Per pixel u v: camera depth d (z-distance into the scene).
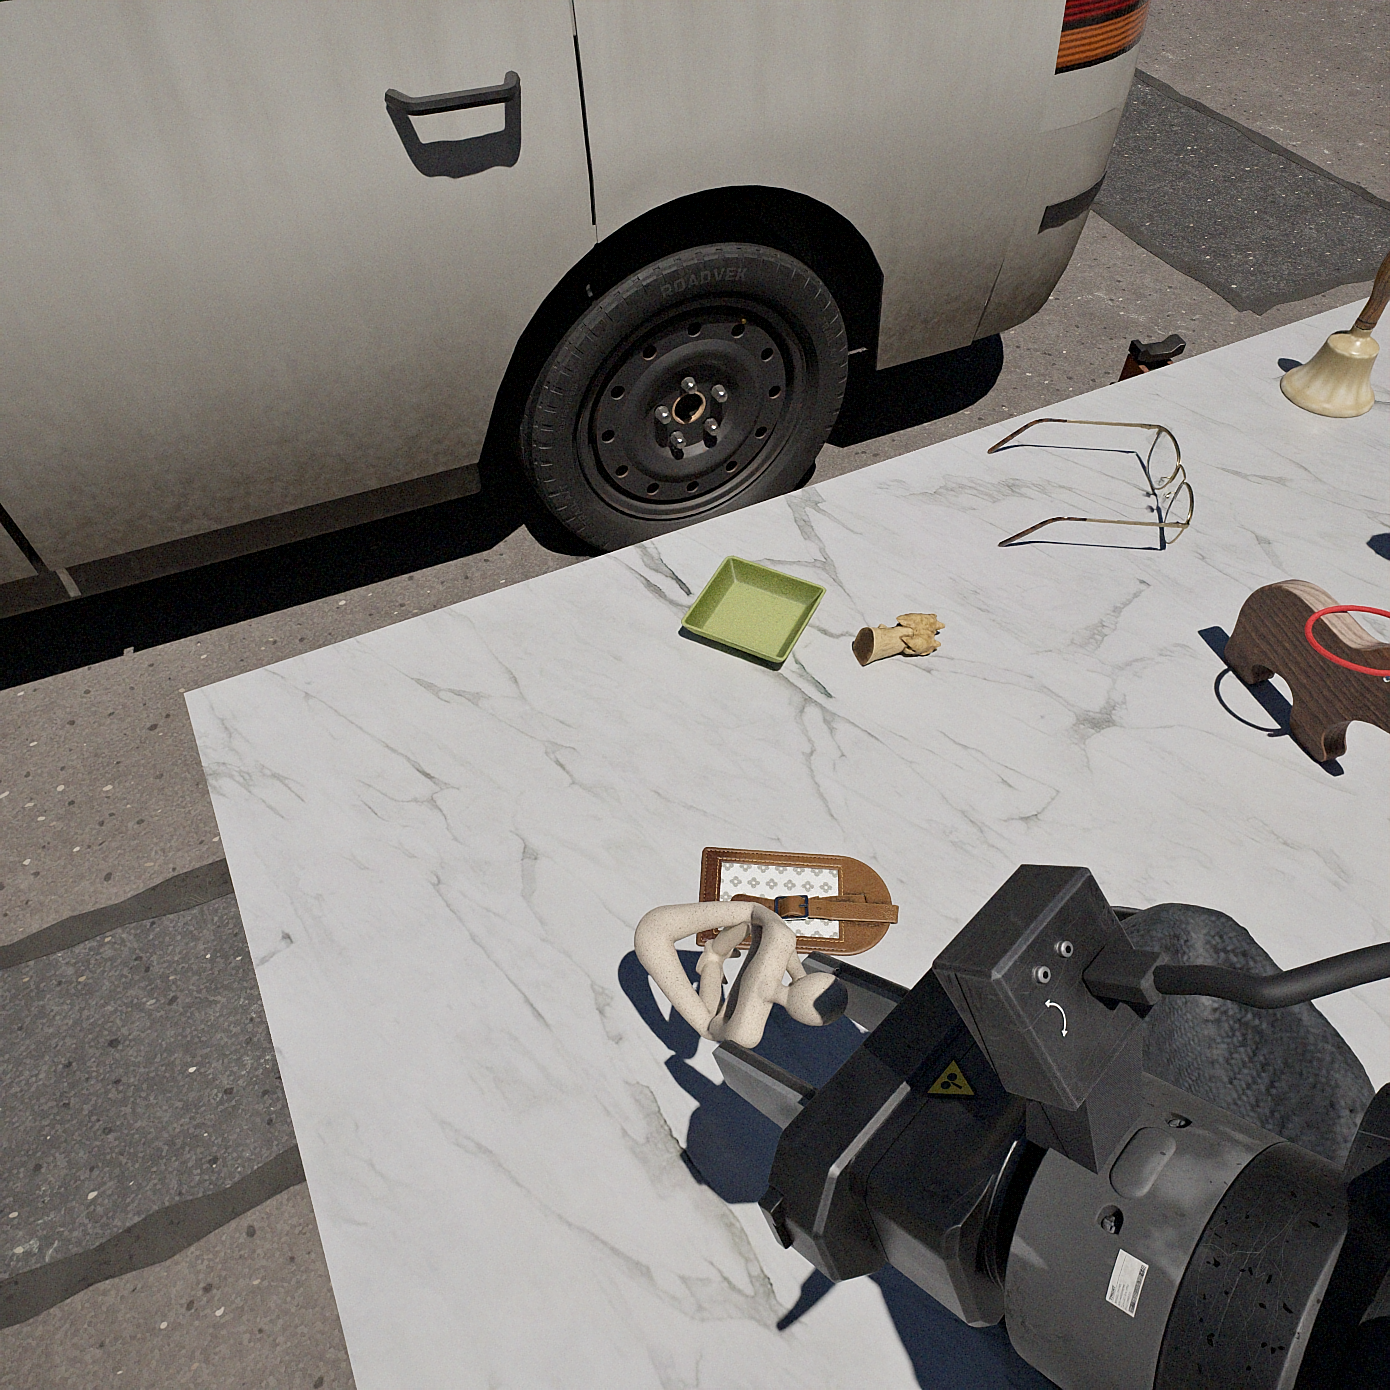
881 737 0.742
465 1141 0.564
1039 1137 0.287
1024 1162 0.301
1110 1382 0.262
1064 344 2.418
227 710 0.753
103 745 1.659
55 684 1.738
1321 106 3.259
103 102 1.141
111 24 1.108
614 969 0.627
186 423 1.405
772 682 0.774
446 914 0.650
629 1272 0.525
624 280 1.571
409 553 1.950
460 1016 0.608
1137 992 0.239
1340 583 0.845
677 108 1.397
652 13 1.317
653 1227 0.538
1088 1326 0.264
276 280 1.321
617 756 0.729
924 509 0.901
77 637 1.806
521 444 1.740
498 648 0.794
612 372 1.702
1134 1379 0.256
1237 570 0.855
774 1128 0.569
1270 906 0.659
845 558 0.861
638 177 1.432
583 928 0.644
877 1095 0.336
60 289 1.228
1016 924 0.252
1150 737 0.744
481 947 0.636
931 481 0.926
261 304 1.333
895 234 1.686
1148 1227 0.262
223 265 1.283
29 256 1.196
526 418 1.689
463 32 1.242
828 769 0.723
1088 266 2.644
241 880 0.664
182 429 1.409
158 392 1.357
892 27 1.456
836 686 0.772
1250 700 0.766
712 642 0.799
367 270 1.360
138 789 1.605
